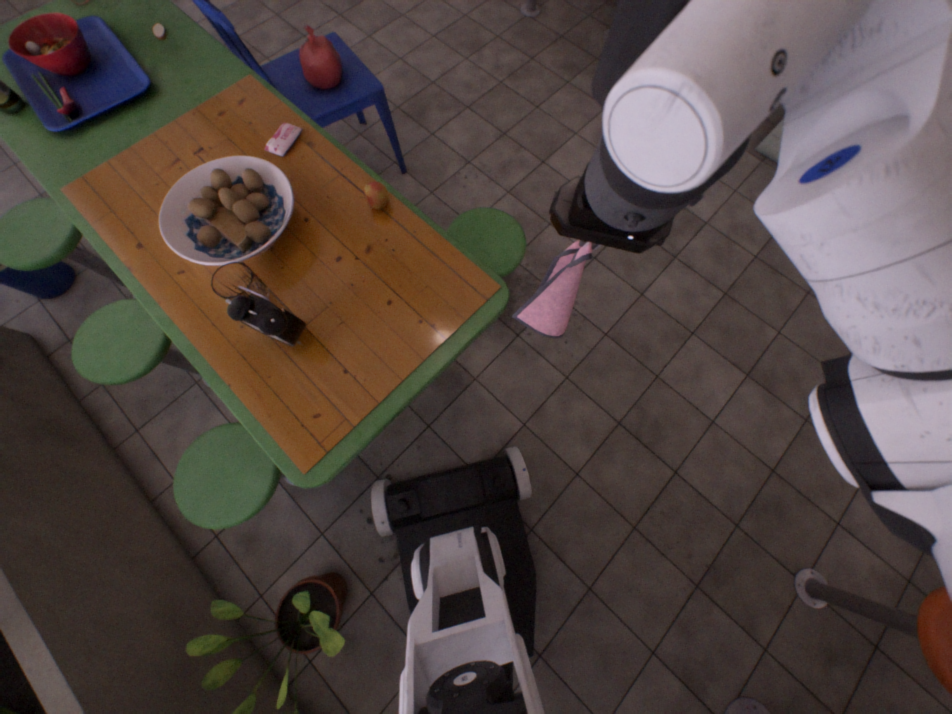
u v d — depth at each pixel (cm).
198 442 96.1
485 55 208.0
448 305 75.8
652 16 16.3
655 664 119.0
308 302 75.7
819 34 13.4
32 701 79.8
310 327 74.0
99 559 101.2
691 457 139.7
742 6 12.9
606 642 120.8
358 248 79.9
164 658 94.4
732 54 12.8
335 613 109.2
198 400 144.4
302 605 86.0
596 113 194.9
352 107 139.2
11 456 104.3
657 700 116.1
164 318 74.6
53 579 88.5
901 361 18.8
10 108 90.0
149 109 92.4
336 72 132.4
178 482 92.9
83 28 99.9
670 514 133.3
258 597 123.7
